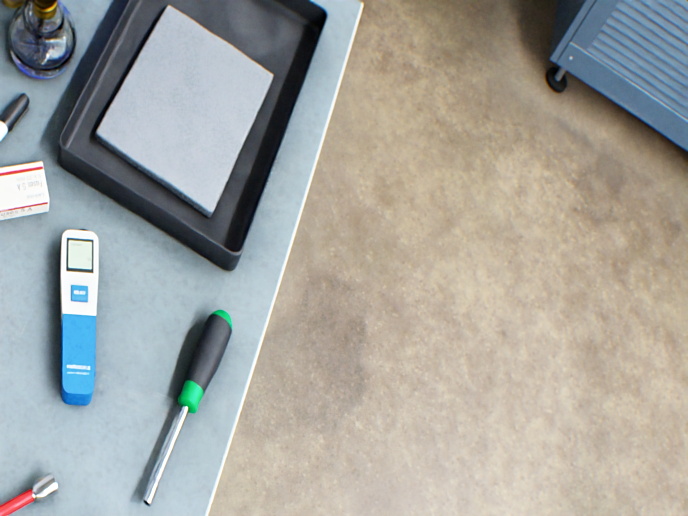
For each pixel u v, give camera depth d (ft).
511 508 6.079
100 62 3.583
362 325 6.434
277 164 3.631
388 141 7.038
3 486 3.055
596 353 6.601
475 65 7.449
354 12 3.975
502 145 7.180
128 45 3.738
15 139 3.531
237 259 3.359
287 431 6.088
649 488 6.260
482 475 6.140
